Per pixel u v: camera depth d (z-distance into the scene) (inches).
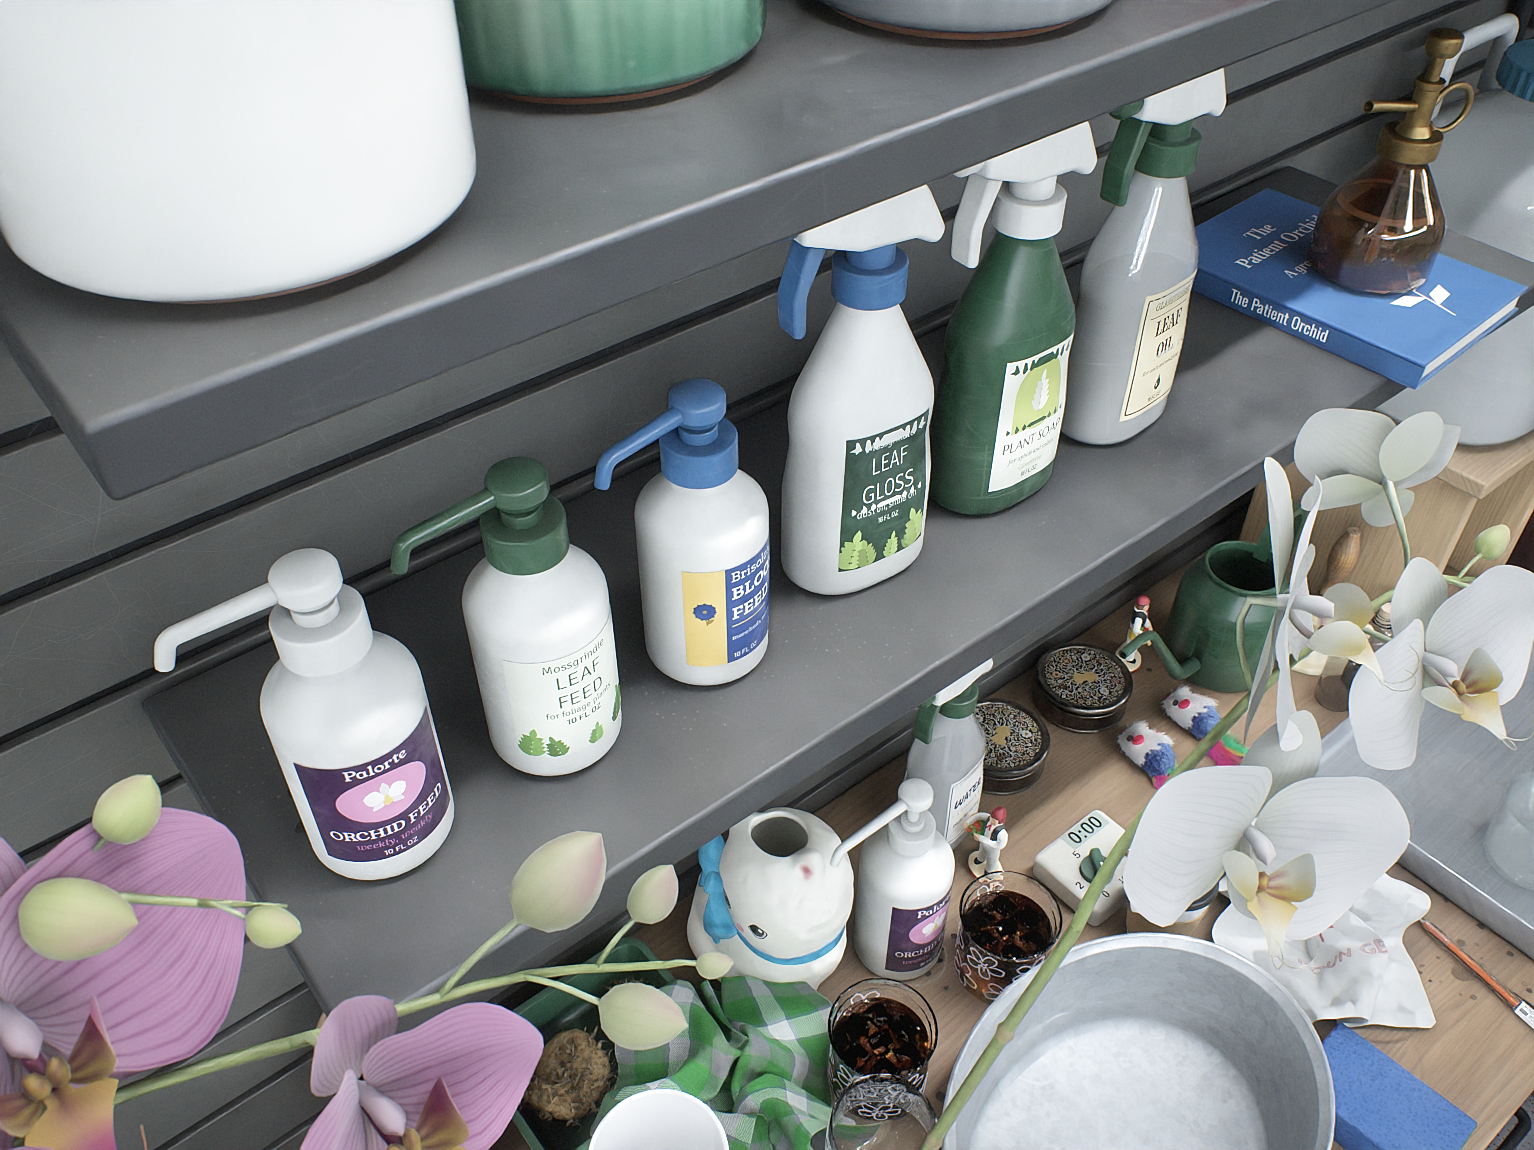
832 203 17.26
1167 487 30.62
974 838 43.63
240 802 23.74
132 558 24.14
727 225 16.27
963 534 29.35
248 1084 34.54
